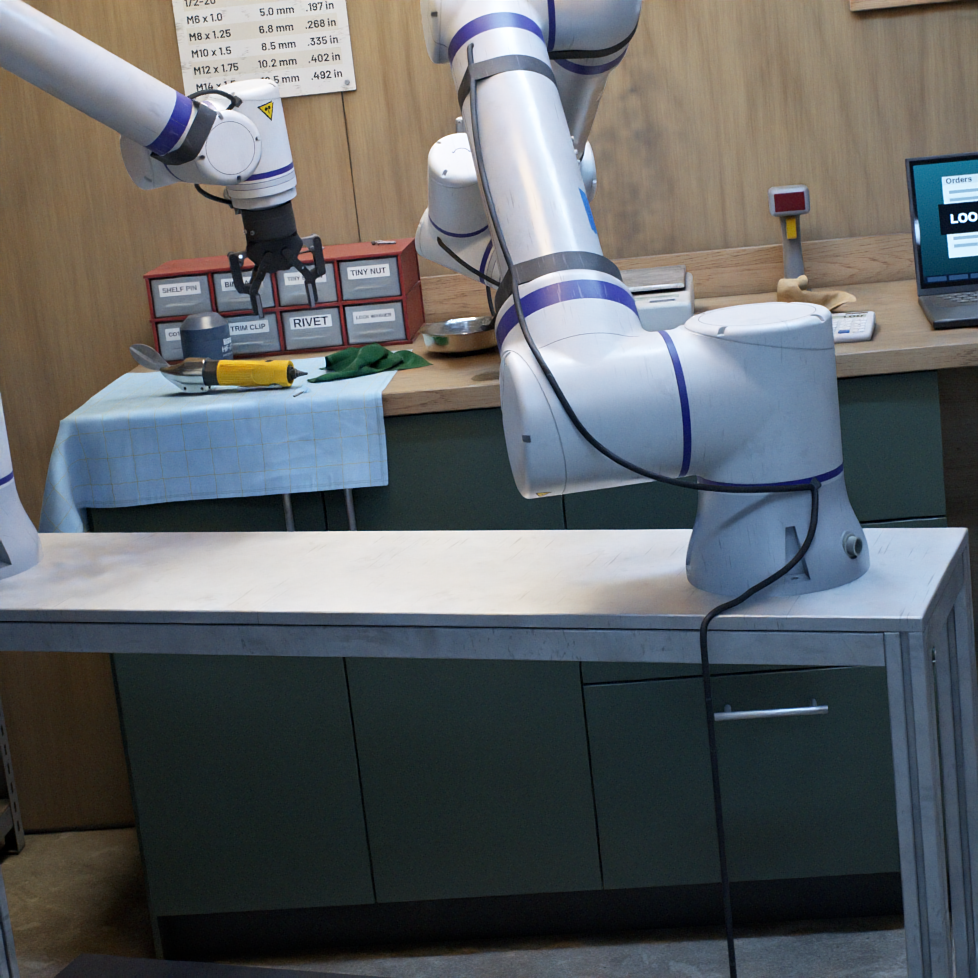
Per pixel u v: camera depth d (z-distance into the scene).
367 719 3.171
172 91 2.728
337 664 3.155
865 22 3.469
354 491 3.091
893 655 2.071
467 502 3.080
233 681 3.176
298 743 3.190
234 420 3.063
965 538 2.321
